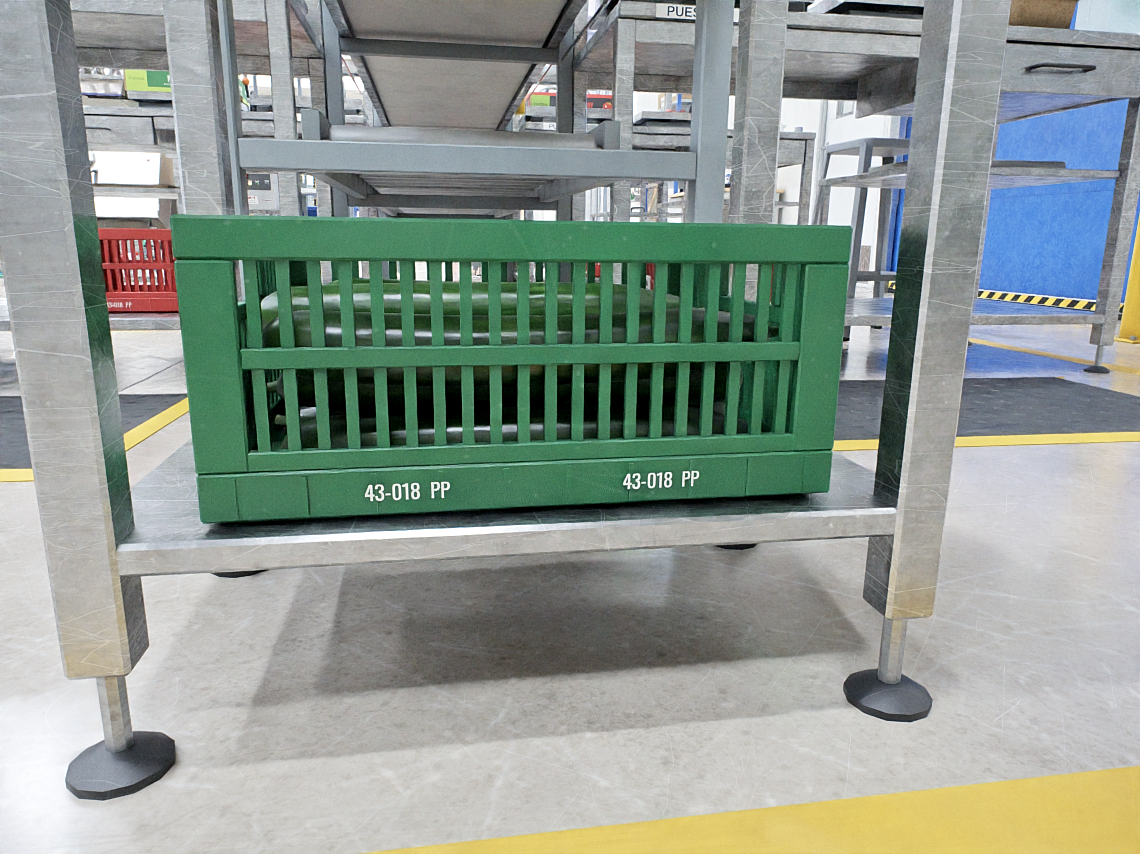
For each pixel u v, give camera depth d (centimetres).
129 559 44.7
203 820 44.7
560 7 184.3
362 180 205.1
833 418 52.8
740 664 61.8
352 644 64.1
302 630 66.3
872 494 55.2
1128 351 248.1
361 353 46.2
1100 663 62.7
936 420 50.9
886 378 53.1
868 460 120.2
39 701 55.8
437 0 180.0
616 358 49.1
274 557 46.0
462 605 71.2
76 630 44.8
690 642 65.1
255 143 96.0
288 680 58.8
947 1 45.8
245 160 96.3
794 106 669.3
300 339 46.3
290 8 162.5
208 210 69.6
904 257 50.7
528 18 193.8
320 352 45.7
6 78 38.1
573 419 49.8
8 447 118.1
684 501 53.2
